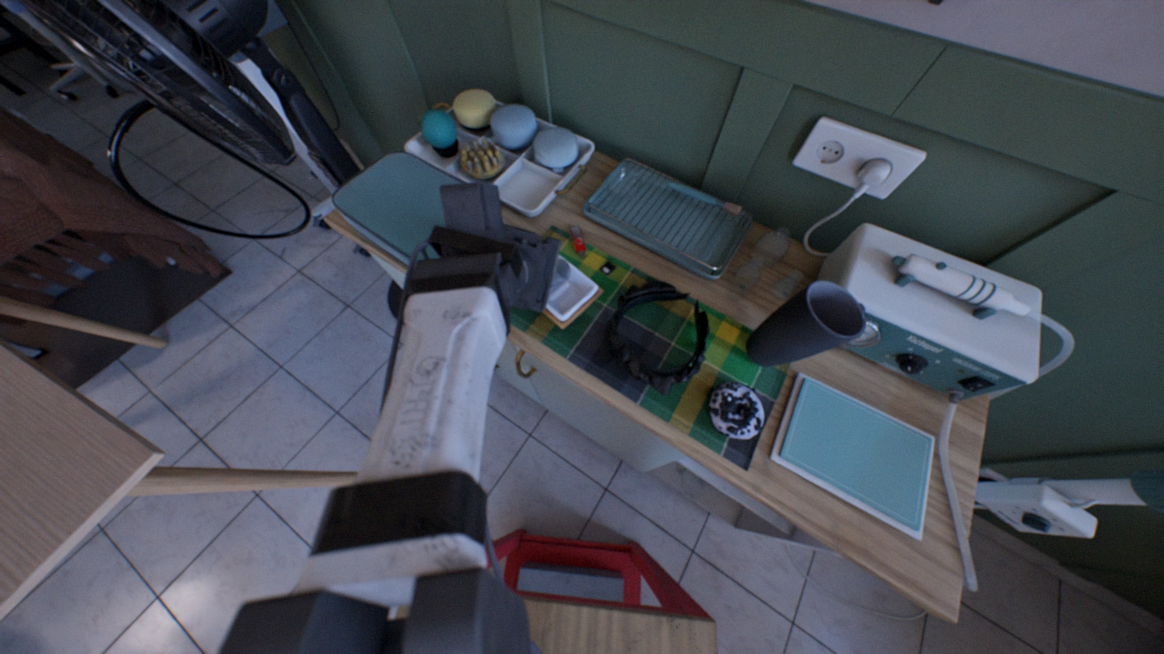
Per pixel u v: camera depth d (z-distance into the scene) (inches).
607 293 24.78
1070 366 24.54
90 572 43.58
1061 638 41.24
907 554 18.10
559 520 46.11
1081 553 39.30
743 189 27.90
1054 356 24.61
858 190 21.93
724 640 40.89
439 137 28.32
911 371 20.09
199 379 54.29
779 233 27.34
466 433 7.76
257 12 26.13
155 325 58.03
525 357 29.57
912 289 19.67
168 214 48.31
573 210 28.27
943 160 19.76
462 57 33.75
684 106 25.45
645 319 23.82
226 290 61.29
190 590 42.79
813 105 21.12
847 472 19.24
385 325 58.47
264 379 54.32
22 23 98.37
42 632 41.10
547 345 23.04
